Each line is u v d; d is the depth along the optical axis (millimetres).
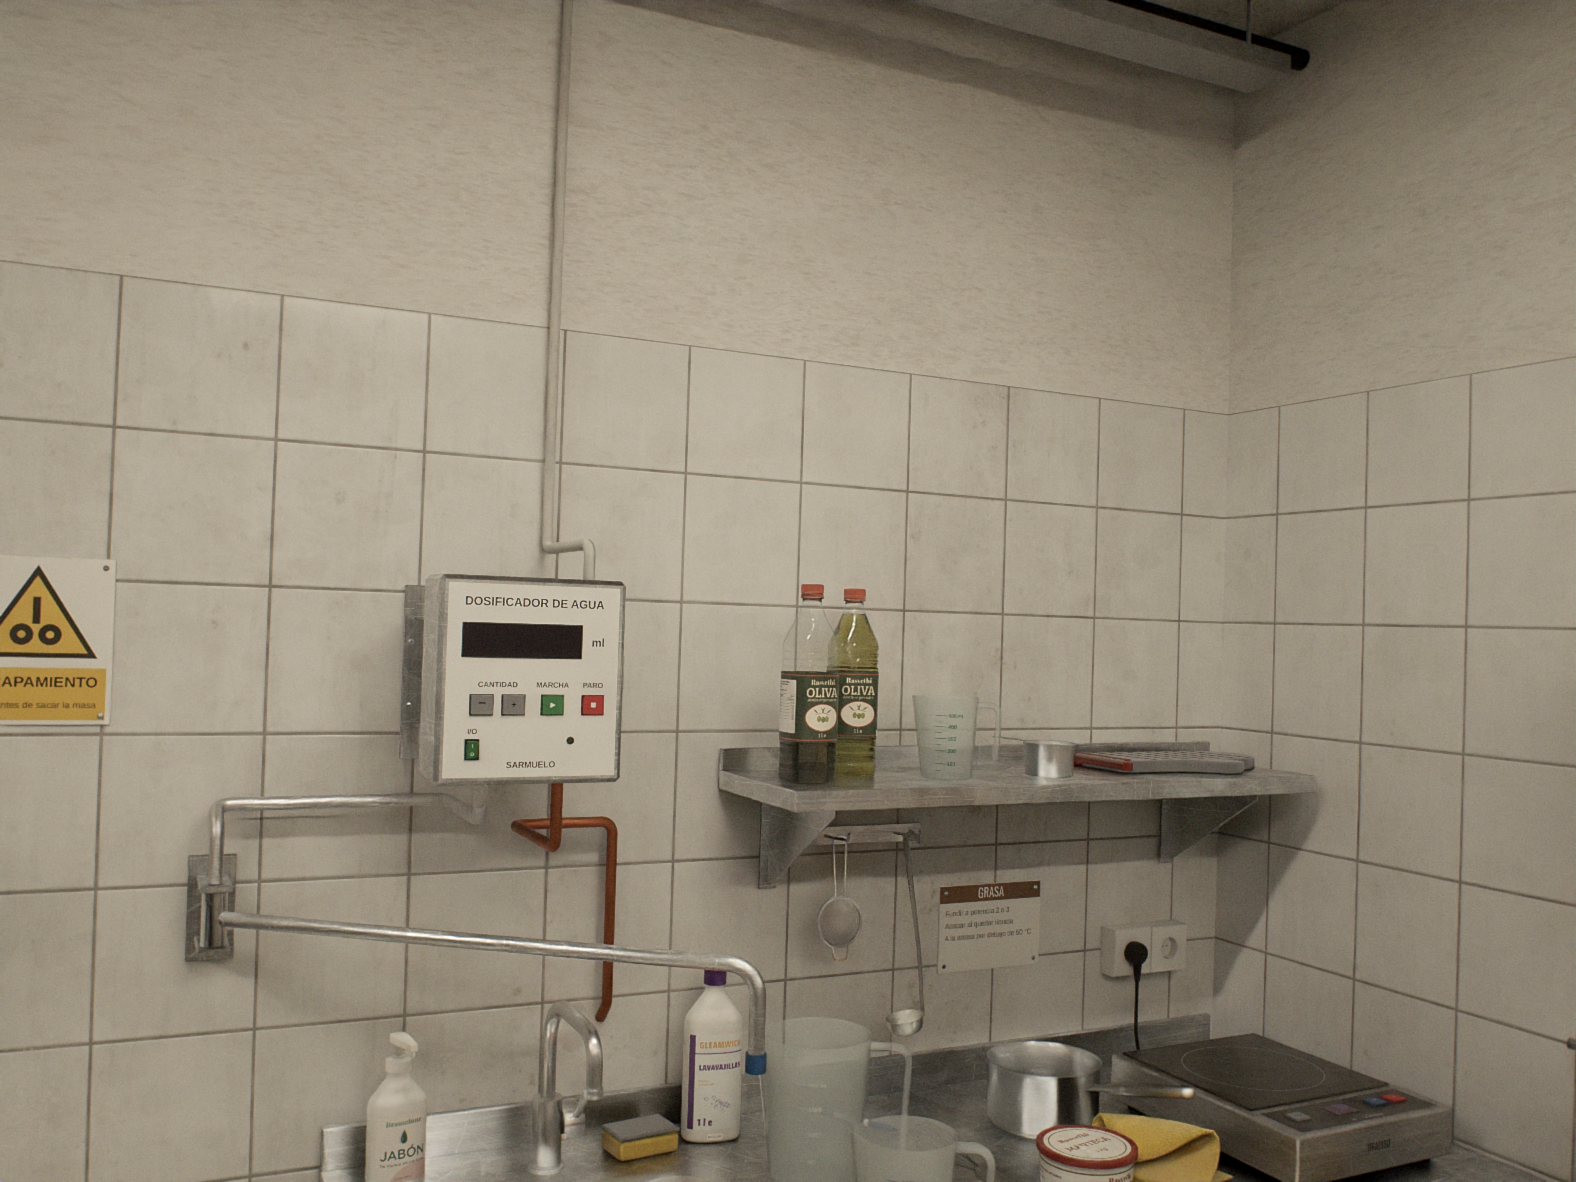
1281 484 2484
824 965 2219
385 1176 1785
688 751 2116
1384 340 2288
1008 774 2202
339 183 1889
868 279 2262
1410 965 2194
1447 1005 2129
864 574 2256
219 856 1740
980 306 2361
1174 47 2232
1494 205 2107
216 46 1819
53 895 1728
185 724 1799
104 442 1758
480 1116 1951
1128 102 2509
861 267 2256
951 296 2334
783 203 2194
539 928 2010
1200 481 2579
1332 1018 2331
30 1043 1715
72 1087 1736
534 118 2013
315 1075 1868
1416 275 2234
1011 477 2387
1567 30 2004
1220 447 2602
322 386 1878
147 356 1781
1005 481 2381
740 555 2157
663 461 2100
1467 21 2160
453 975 1953
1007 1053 2215
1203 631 2581
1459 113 2169
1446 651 2158
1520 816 2031
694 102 2126
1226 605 2597
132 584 1771
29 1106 1714
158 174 1787
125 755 1767
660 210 2100
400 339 1925
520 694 1704
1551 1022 1972
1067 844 2437
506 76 1994
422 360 1939
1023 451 2399
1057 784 2091
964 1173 1926
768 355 2180
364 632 1902
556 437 2025
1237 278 2602
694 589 2122
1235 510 2585
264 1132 1838
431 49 1946
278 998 1848
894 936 2278
